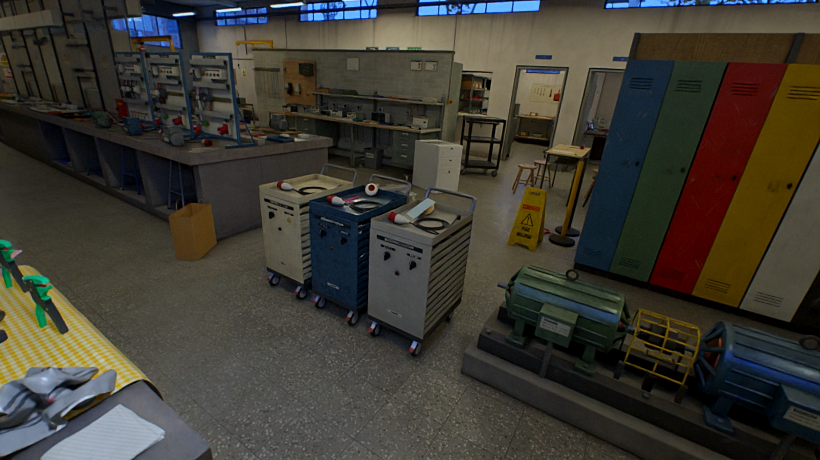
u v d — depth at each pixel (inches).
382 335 89.16
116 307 92.22
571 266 132.96
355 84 275.20
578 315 66.22
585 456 62.17
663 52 114.61
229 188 132.34
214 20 499.83
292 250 96.04
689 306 111.58
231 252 125.43
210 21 502.76
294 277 99.17
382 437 63.18
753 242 100.09
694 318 105.36
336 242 85.53
